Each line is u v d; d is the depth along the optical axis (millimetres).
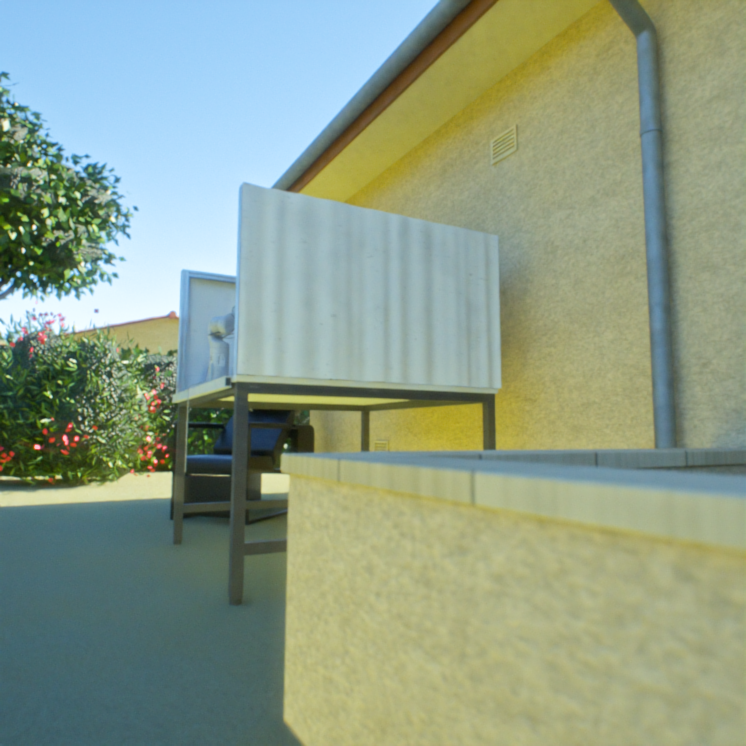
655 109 2392
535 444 2980
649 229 2358
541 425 2951
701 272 2259
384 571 955
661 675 523
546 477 641
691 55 2346
